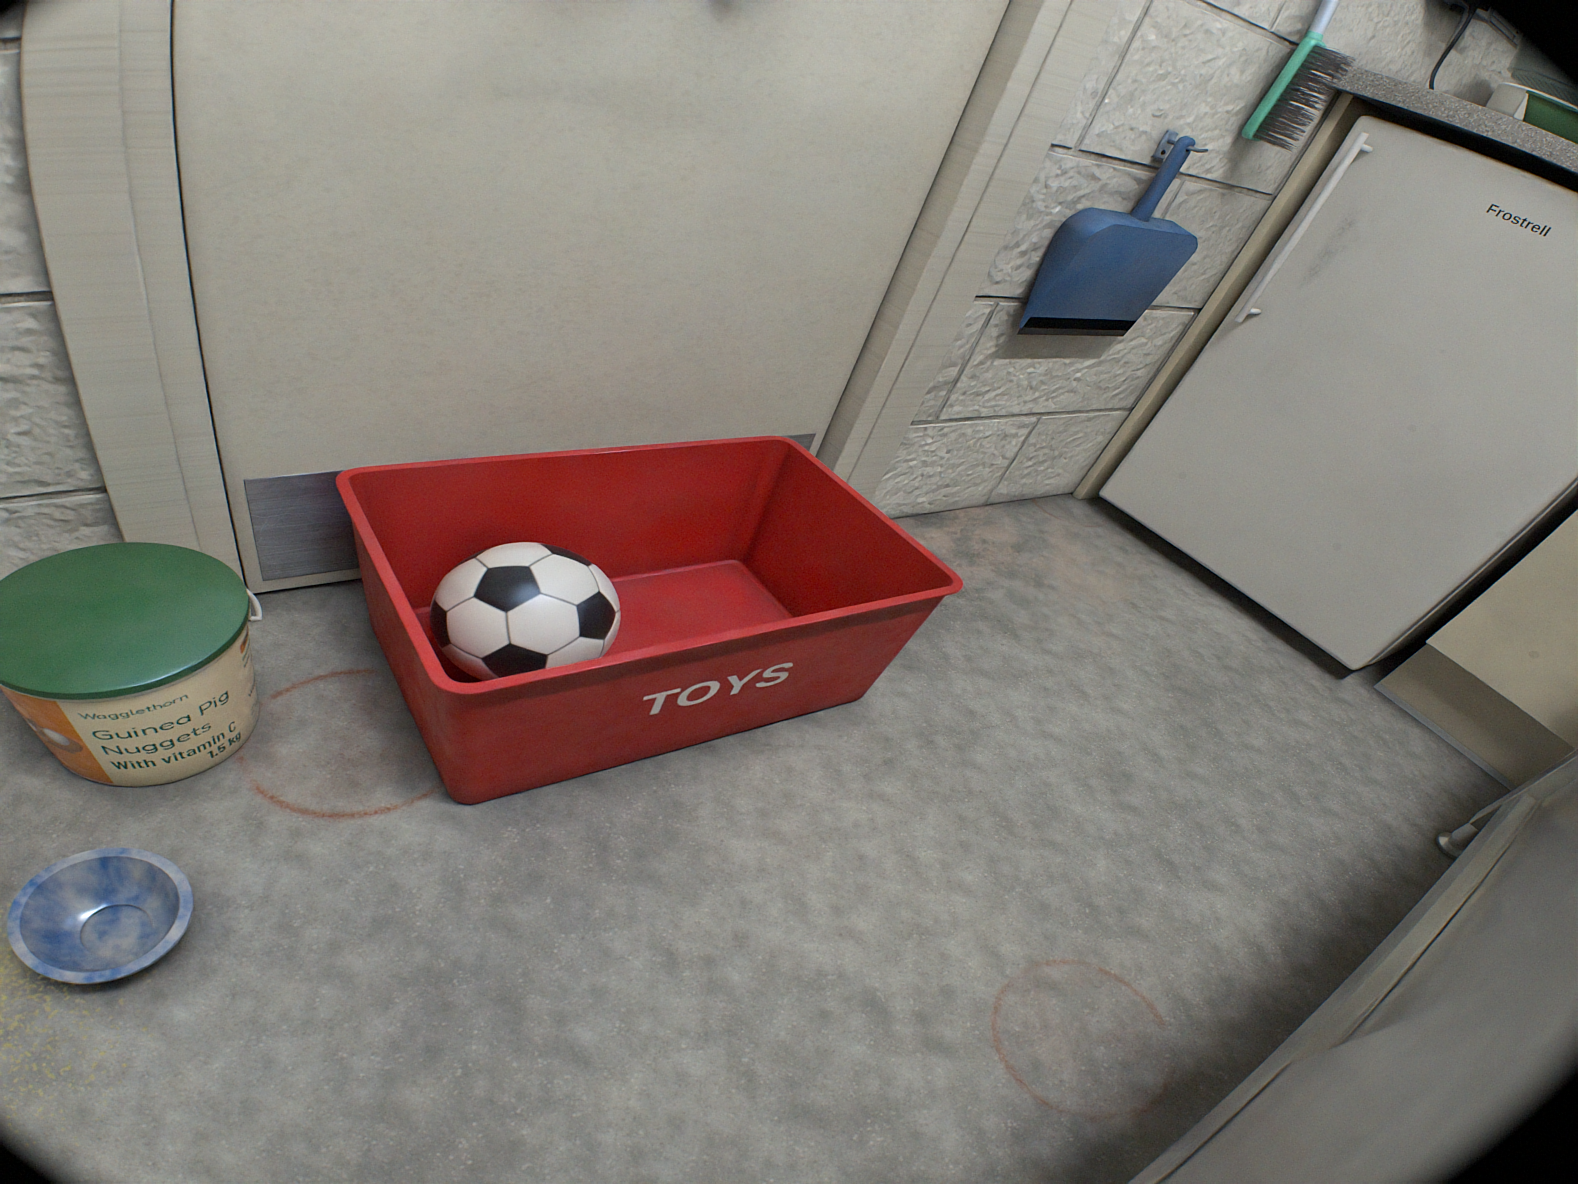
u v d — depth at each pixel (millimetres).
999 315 1115
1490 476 1029
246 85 567
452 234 736
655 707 790
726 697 843
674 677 758
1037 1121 647
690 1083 626
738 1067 644
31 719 644
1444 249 1002
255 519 871
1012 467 1436
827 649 856
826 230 918
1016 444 1385
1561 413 943
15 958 577
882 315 1050
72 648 627
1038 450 1432
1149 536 1540
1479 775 1155
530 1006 651
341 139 630
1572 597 988
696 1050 649
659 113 731
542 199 748
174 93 548
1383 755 1147
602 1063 625
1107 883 870
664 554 1121
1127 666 1195
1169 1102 677
